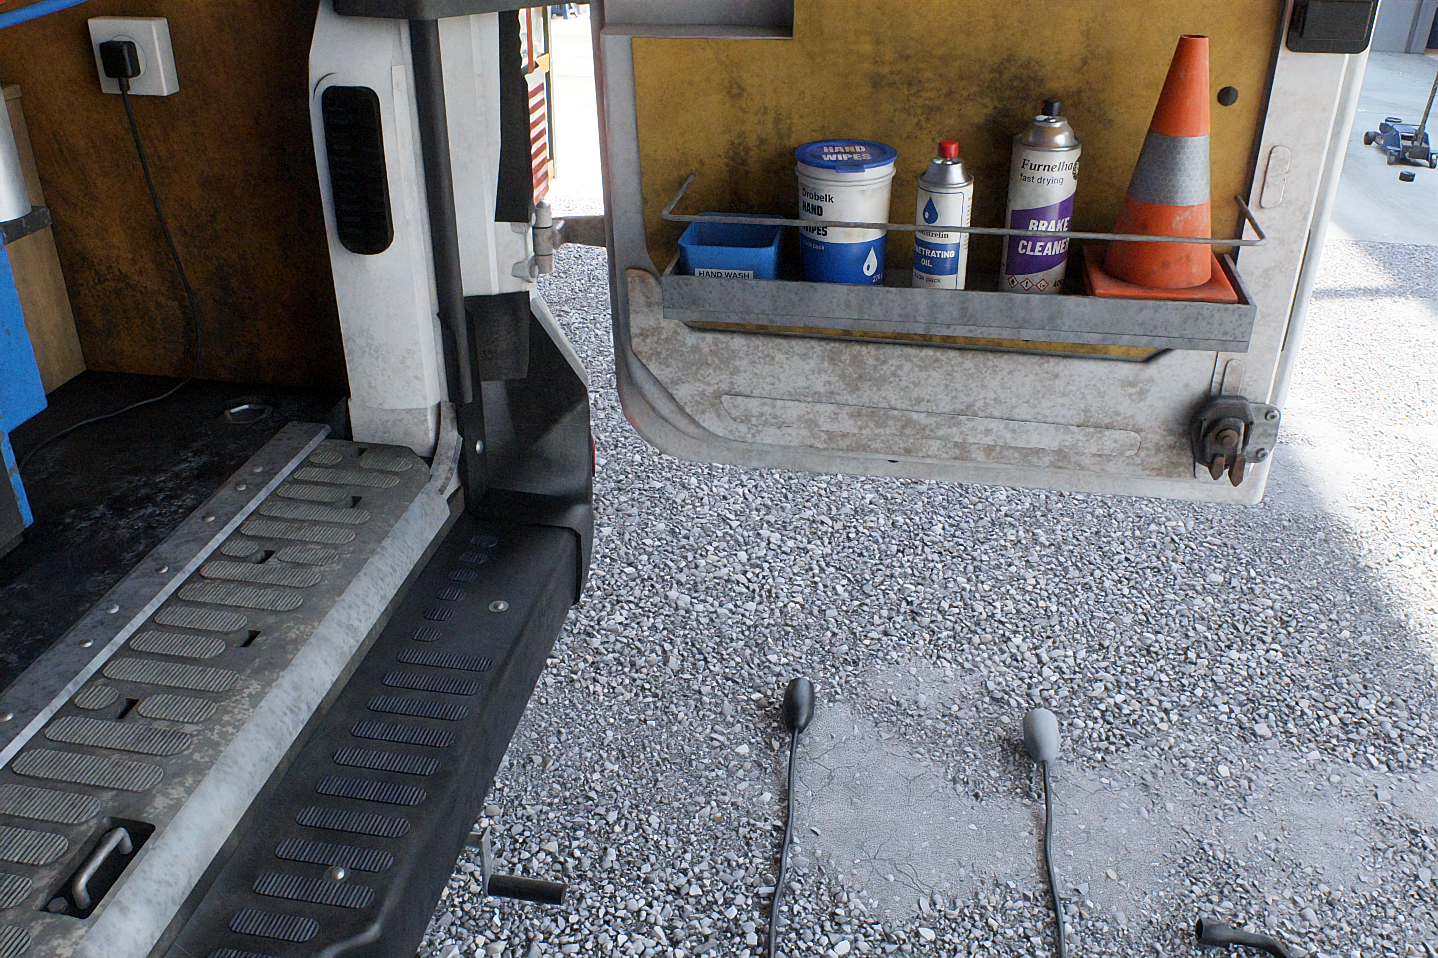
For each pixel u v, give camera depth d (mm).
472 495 1436
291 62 1326
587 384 1464
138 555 1167
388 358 1334
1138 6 1094
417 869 968
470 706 1128
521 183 1320
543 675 1881
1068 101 1149
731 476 2492
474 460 1434
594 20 1278
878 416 1351
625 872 1533
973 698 1858
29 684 983
